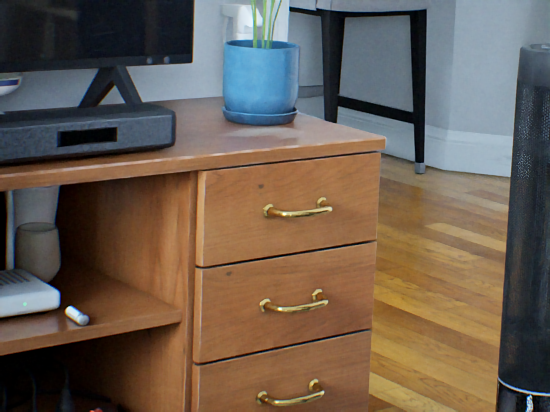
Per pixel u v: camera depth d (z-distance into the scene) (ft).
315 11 15.320
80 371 7.652
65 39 7.016
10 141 6.120
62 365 6.859
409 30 16.812
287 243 7.064
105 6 7.129
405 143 16.925
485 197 15.191
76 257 7.597
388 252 12.782
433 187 15.539
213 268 6.800
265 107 7.466
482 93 16.261
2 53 6.814
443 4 16.344
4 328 6.440
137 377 7.206
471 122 16.343
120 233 7.233
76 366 7.682
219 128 7.333
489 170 16.317
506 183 15.946
